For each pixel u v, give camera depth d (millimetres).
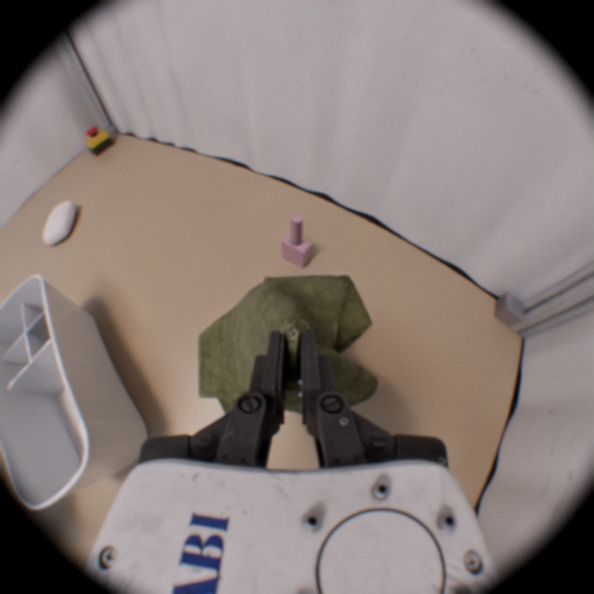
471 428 237
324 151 326
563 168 139
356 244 356
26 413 151
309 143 319
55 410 197
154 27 216
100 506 171
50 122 380
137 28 218
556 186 156
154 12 191
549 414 178
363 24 146
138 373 259
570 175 136
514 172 180
